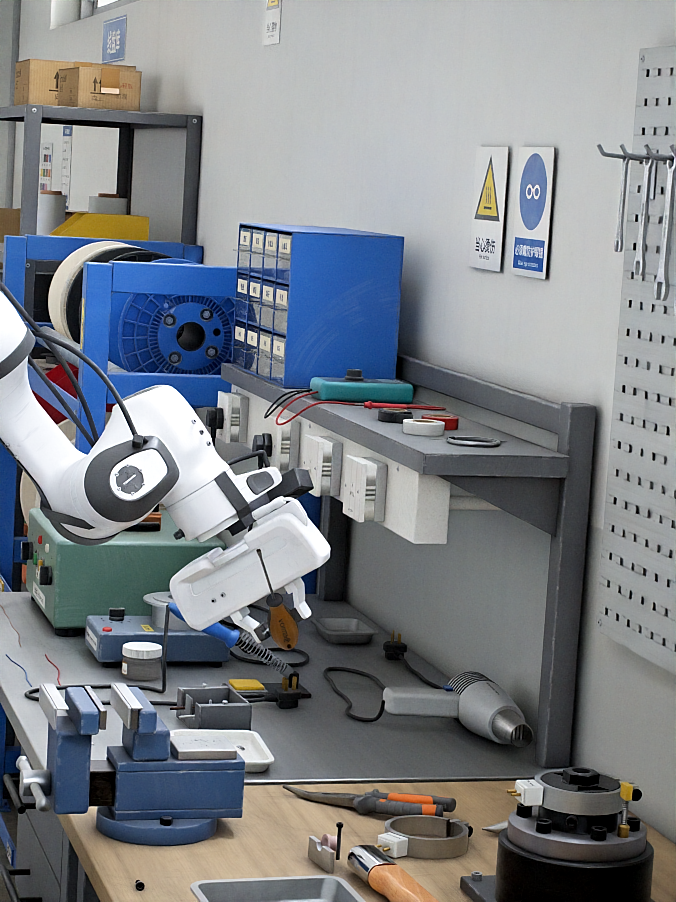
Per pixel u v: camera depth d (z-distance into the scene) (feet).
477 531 11.701
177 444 8.236
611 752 9.907
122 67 20.267
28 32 29.181
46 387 15.523
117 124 21.648
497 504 10.084
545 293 10.829
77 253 17.855
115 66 20.248
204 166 18.463
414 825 9.095
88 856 8.598
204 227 18.405
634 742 9.665
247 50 17.062
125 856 8.587
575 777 8.105
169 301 14.818
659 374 9.314
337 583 13.995
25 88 20.247
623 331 9.693
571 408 10.056
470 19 12.011
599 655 10.067
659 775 9.405
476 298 11.806
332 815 9.306
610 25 10.121
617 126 10.014
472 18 11.979
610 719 9.927
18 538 18.363
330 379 11.886
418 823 9.098
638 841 8.037
